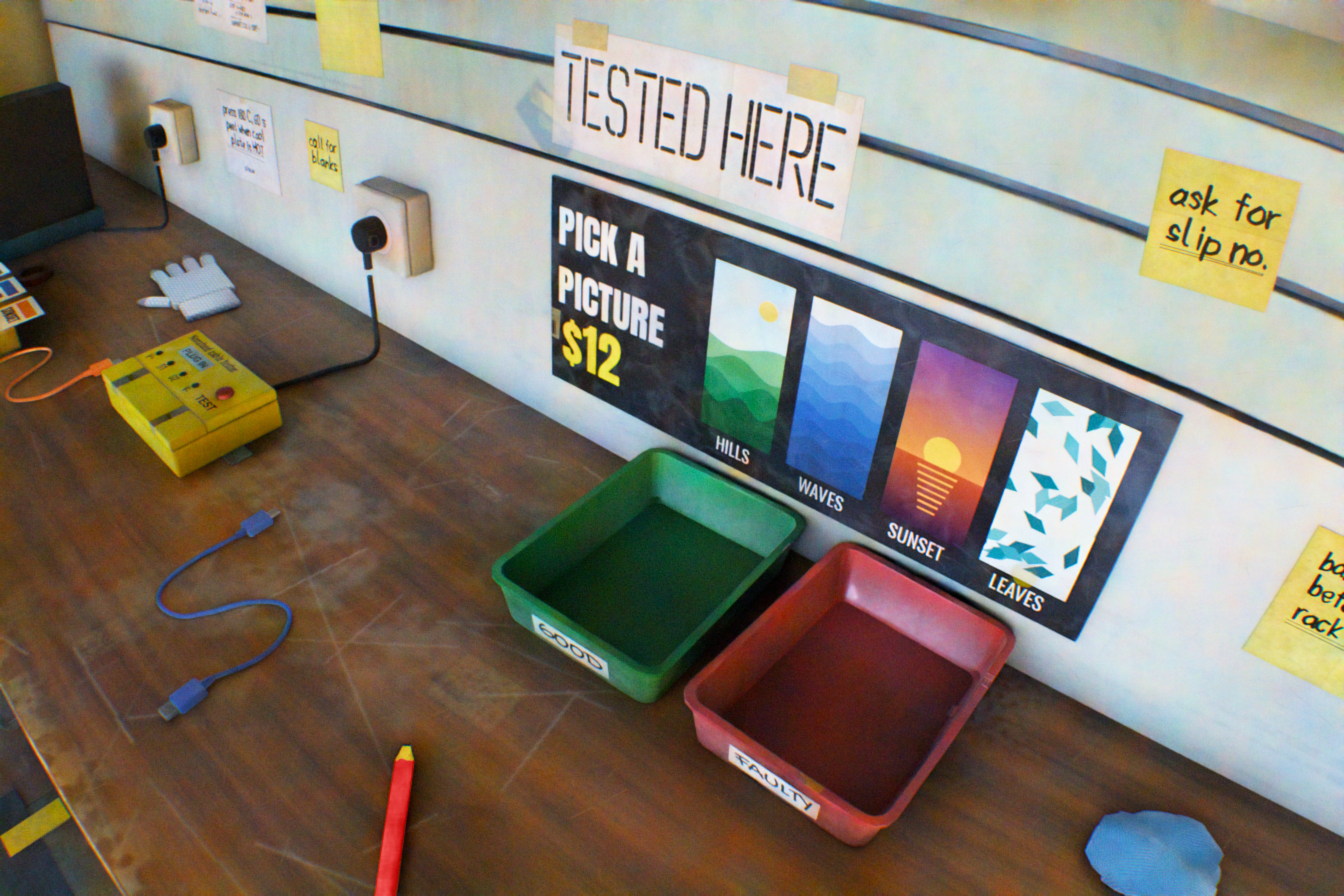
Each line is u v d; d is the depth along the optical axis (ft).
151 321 3.219
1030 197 1.601
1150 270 1.490
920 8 1.550
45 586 2.031
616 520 2.424
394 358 3.101
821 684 2.022
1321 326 1.323
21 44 4.622
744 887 1.594
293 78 2.981
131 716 1.753
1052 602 1.937
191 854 1.508
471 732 1.850
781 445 2.270
